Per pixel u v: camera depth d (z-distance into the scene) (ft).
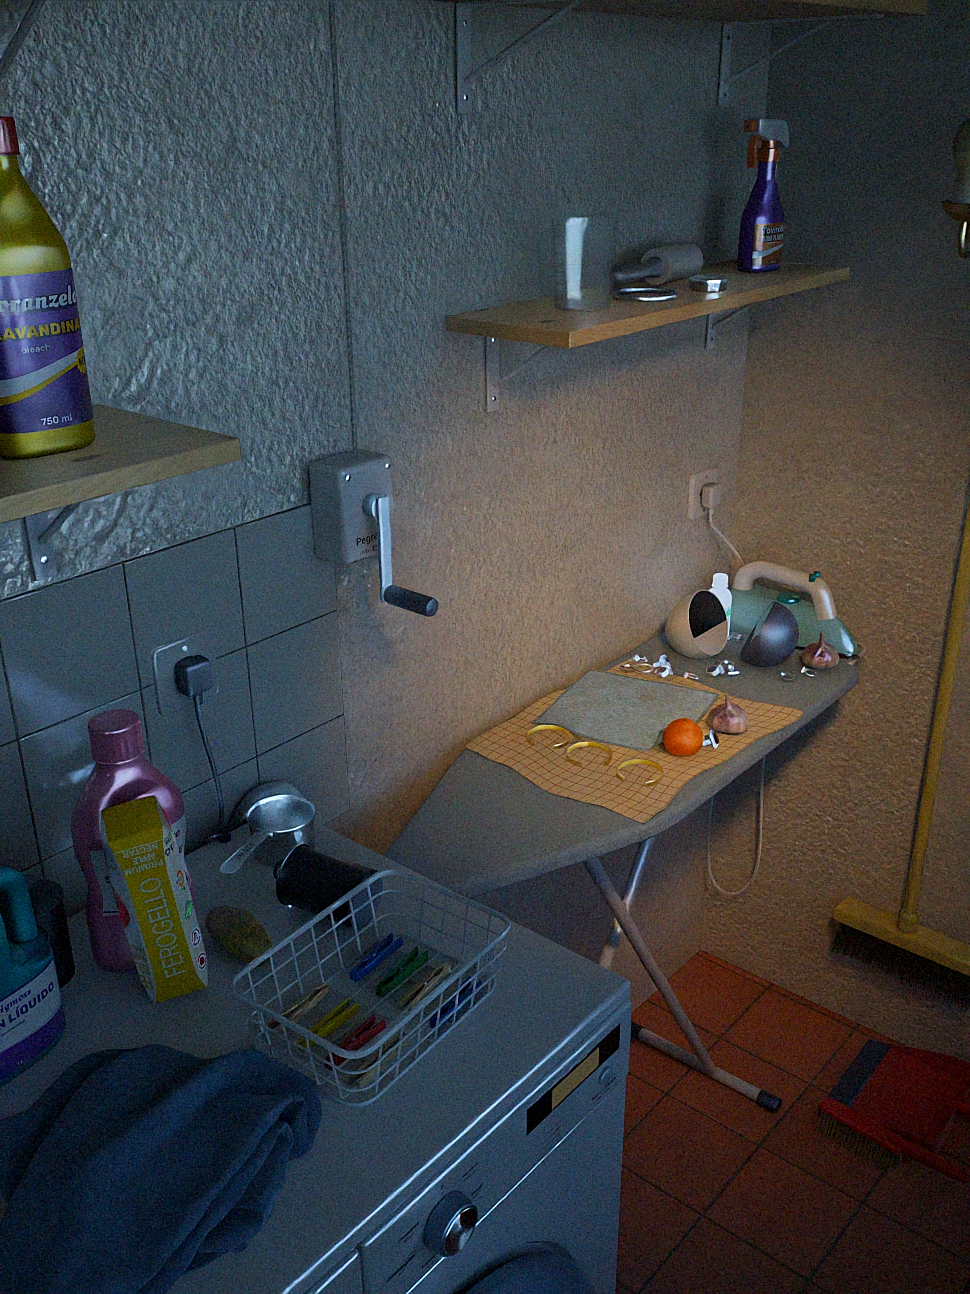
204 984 3.919
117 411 3.928
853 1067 7.938
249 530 4.659
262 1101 3.381
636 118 5.855
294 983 4.019
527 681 6.395
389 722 5.620
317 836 4.819
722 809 8.496
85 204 3.823
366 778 5.598
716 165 6.489
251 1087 3.517
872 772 7.622
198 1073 3.450
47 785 4.261
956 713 7.129
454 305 5.225
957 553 6.818
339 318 4.748
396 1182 3.277
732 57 6.340
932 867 7.561
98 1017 3.879
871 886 7.898
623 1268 6.600
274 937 4.241
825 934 8.263
